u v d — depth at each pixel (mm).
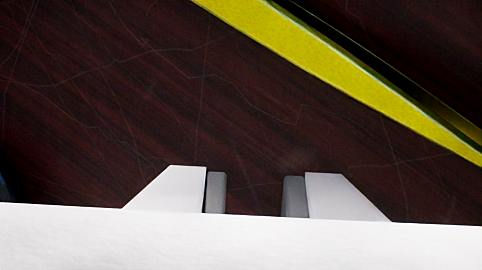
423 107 214
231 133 245
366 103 218
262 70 239
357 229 51
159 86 248
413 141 232
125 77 251
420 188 233
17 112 262
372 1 228
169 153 251
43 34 255
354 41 226
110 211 51
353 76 217
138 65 249
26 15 256
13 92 261
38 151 262
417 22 226
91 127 256
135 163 254
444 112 222
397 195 235
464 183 230
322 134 238
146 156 253
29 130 262
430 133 214
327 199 112
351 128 236
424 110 214
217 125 246
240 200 248
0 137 265
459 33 224
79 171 260
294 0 234
